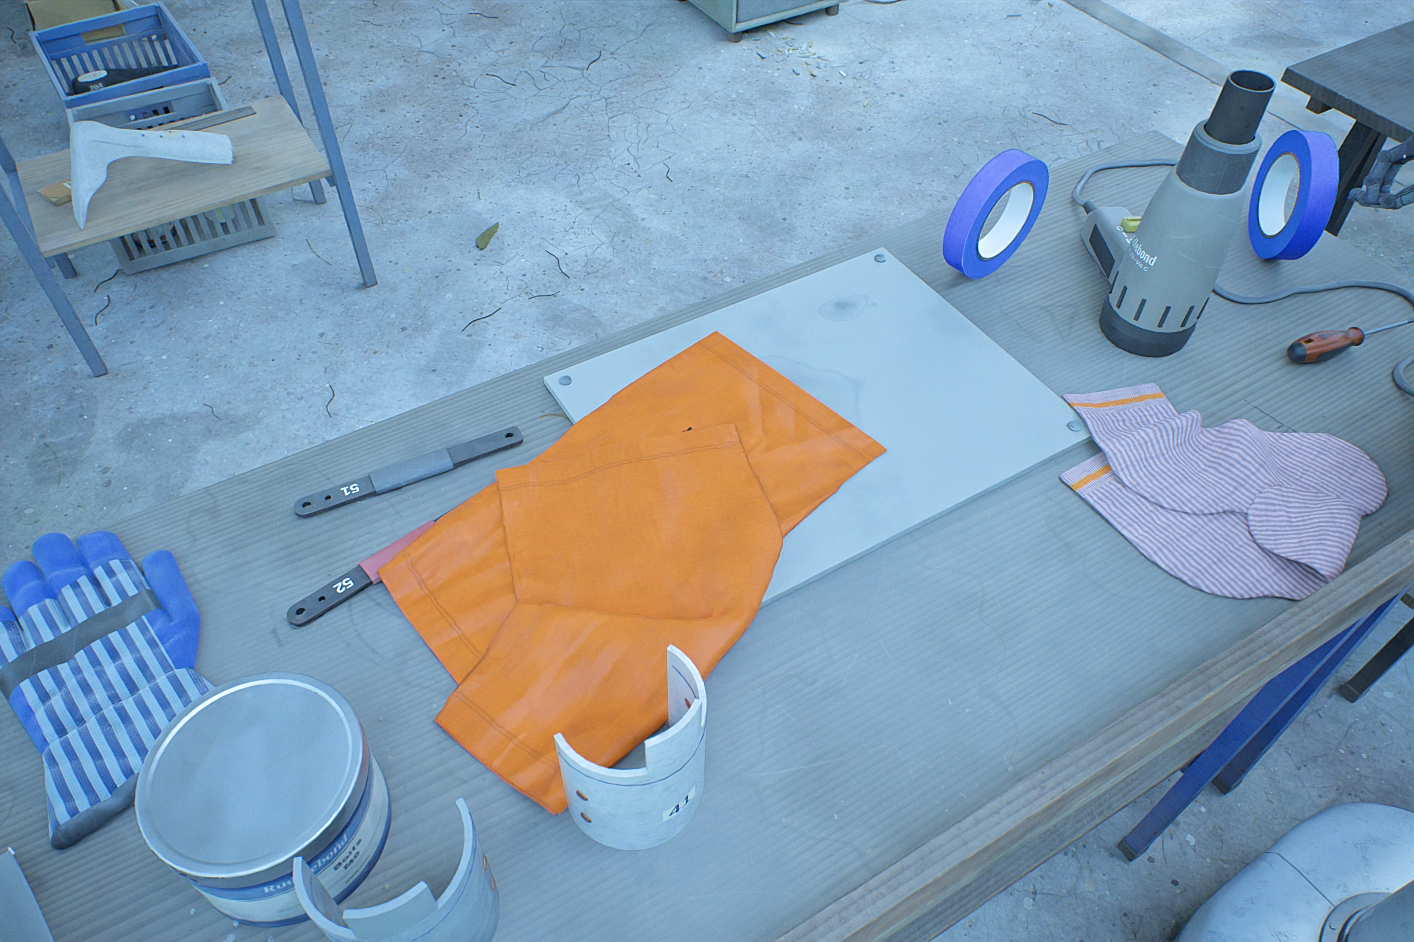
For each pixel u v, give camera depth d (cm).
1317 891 114.1
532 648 72.3
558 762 66.7
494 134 265.3
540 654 71.9
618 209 243.8
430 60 291.0
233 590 76.9
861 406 89.0
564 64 290.0
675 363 92.1
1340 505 80.8
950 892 63.6
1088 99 279.2
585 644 72.2
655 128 267.8
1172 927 136.5
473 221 240.2
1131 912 137.8
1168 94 281.3
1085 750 63.4
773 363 92.5
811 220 241.3
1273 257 101.4
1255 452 84.4
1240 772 142.8
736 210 243.8
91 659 71.2
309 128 266.7
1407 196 90.6
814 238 236.7
